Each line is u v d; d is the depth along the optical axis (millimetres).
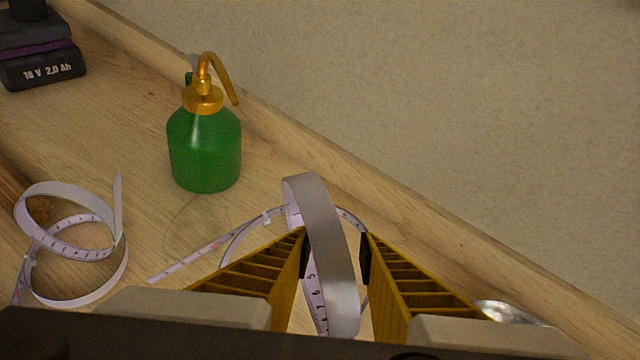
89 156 454
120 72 577
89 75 559
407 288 99
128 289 64
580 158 320
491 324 64
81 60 536
